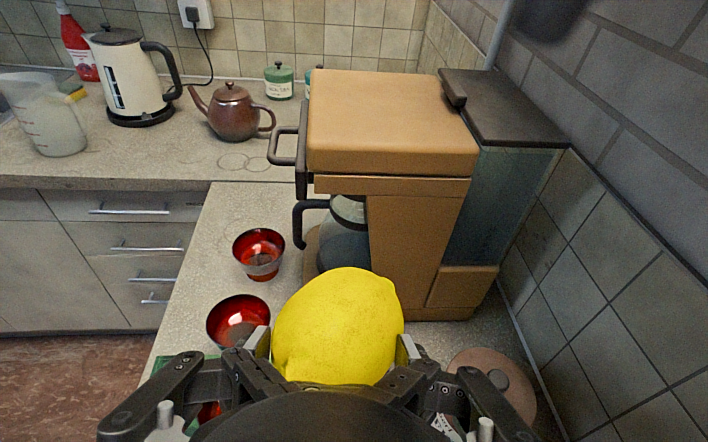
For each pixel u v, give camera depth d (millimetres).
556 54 551
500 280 695
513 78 672
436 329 619
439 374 162
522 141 381
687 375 346
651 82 395
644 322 389
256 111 974
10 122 983
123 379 1383
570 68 520
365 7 1172
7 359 1411
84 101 1101
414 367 160
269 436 69
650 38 398
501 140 379
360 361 186
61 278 1150
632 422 404
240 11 1158
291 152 983
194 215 999
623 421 415
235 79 1304
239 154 957
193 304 618
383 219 444
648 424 385
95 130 989
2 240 1021
